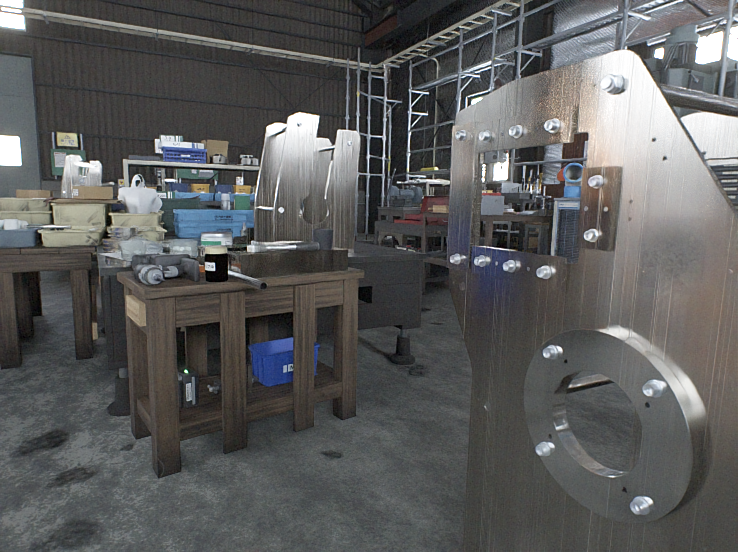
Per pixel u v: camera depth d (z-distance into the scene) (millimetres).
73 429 1852
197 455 1684
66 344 2904
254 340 2099
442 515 1388
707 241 655
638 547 766
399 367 2622
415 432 1885
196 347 1945
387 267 2501
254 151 12179
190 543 1255
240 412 1669
